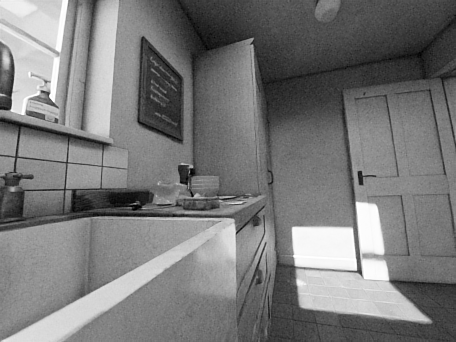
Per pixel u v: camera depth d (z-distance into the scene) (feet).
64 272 1.289
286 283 5.223
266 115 6.338
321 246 6.191
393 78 6.054
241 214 1.459
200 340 0.617
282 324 3.650
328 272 5.750
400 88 5.442
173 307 0.486
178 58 3.836
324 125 6.567
